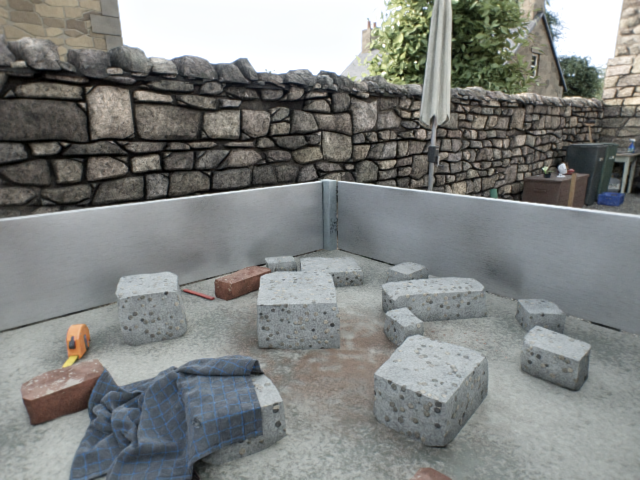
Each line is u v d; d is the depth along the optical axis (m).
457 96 4.868
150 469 0.667
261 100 3.239
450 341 1.084
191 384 0.757
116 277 1.345
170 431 0.730
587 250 1.148
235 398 0.718
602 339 1.083
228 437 0.682
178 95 2.783
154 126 2.702
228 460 0.698
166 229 1.425
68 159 2.432
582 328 1.143
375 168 4.172
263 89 3.191
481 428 0.769
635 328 1.096
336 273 1.451
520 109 5.993
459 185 5.245
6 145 2.218
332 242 1.905
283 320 1.039
